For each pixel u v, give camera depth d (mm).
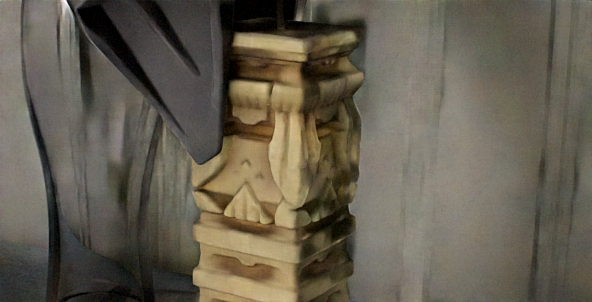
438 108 633
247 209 425
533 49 607
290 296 420
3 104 740
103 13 422
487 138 625
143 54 422
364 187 658
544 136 613
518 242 630
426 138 638
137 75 420
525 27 606
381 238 660
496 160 626
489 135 625
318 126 440
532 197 622
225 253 435
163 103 424
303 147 408
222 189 431
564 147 610
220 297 440
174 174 702
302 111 410
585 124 604
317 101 418
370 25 638
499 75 616
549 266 626
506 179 626
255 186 423
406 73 635
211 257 440
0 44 732
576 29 596
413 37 630
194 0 407
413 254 654
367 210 660
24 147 741
